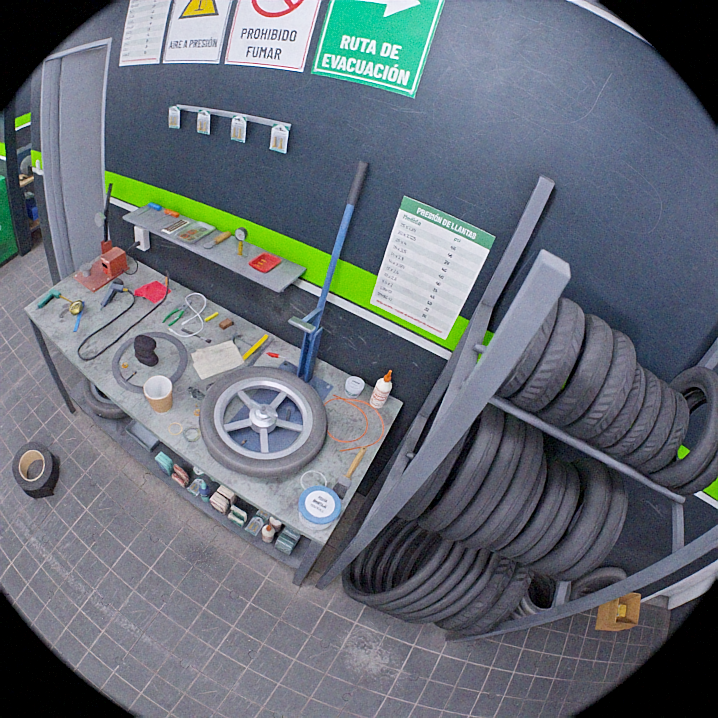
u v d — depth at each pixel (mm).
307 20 786
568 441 755
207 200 1351
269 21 817
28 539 1296
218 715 1024
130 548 1534
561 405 668
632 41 466
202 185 1317
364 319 1372
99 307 1489
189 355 1439
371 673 1368
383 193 1065
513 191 896
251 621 1461
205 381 1374
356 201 1037
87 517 1553
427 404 1410
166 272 1584
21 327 2233
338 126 987
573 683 1301
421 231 1084
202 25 874
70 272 2494
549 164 805
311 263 1327
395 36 747
